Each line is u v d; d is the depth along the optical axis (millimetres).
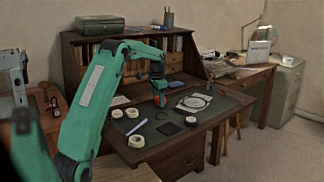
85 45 936
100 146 802
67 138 372
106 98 474
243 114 2201
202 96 1154
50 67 912
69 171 322
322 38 2424
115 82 515
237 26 2372
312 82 2537
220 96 1193
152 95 1077
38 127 132
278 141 2062
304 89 2601
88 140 384
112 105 885
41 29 834
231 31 2300
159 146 694
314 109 2544
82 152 362
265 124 2365
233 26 2311
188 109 992
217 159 1613
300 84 2626
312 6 2450
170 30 1338
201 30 1922
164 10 1544
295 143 2036
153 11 1465
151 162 1082
